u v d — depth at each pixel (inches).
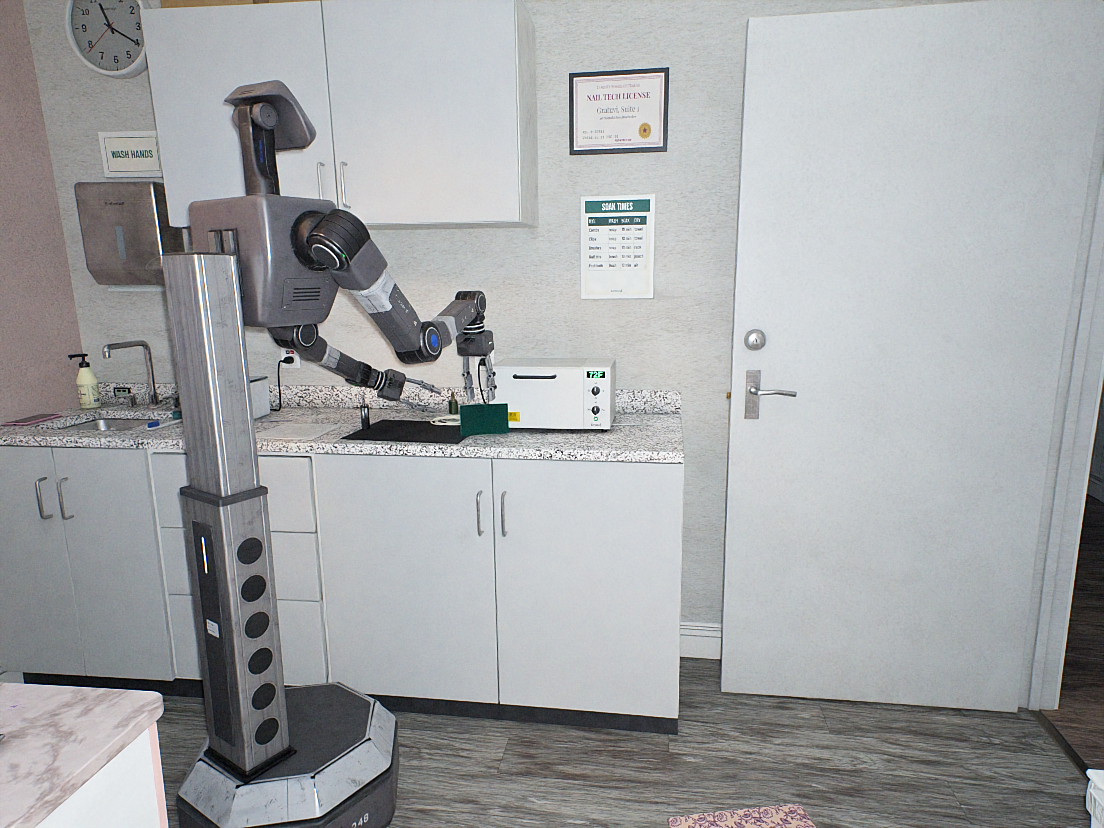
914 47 76.95
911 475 86.05
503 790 77.95
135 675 93.24
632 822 73.37
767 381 85.72
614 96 89.44
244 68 83.58
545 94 91.18
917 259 81.09
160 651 91.94
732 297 92.78
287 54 82.52
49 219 102.68
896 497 86.79
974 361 82.62
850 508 87.70
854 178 80.13
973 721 89.30
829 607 90.57
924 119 78.19
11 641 94.94
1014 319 81.25
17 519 90.98
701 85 88.28
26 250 99.20
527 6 89.44
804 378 85.15
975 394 83.35
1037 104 76.77
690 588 101.76
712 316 93.64
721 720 89.35
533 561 81.83
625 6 87.80
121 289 101.98
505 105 80.05
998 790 77.95
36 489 87.96
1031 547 86.19
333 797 65.91
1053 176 77.96
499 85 79.72
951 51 76.65
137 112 99.65
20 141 98.34
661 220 92.16
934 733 87.01
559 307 96.39
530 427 86.19
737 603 91.88
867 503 87.34
